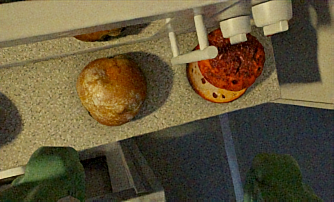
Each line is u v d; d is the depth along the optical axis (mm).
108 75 478
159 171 1481
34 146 511
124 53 532
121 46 530
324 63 711
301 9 743
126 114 492
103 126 531
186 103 559
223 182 1552
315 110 1636
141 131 545
